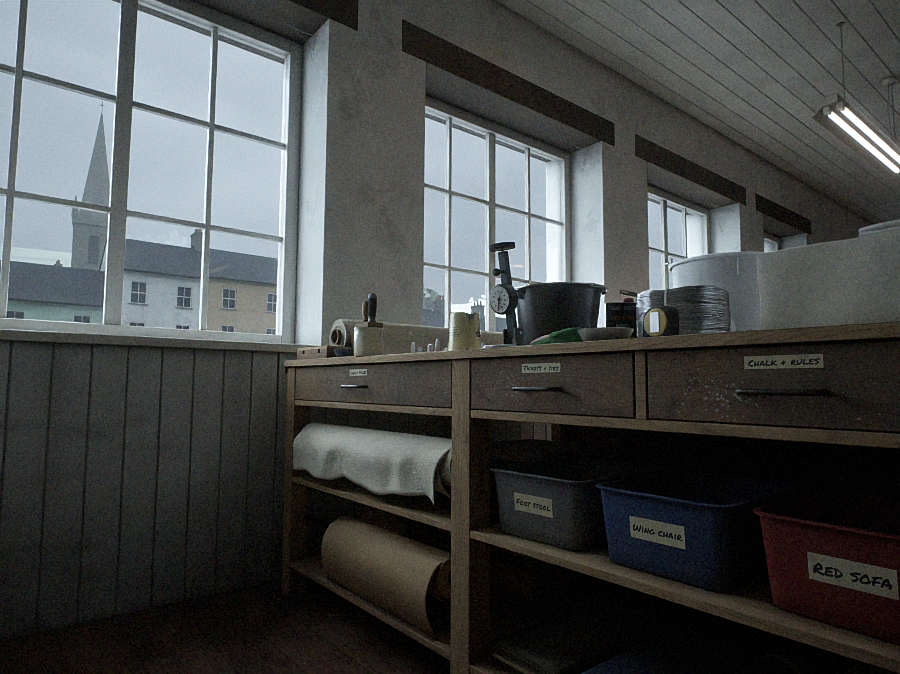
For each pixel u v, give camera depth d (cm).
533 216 386.1
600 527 124.8
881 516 106.8
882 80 413.3
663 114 444.9
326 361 197.9
